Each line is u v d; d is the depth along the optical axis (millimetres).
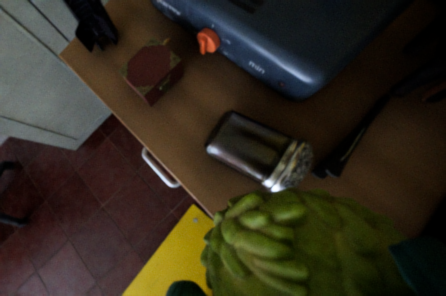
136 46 324
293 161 201
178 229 944
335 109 235
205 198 253
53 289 1063
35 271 1110
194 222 932
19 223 1103
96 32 283
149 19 328
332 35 192
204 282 875
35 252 1132
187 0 247
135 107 304
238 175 248
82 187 1133
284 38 203
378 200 209
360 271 71
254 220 95
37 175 1229
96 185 1112
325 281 73
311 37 196
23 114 689
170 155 276
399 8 185
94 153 1154
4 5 445
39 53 576
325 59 189
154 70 260
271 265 81
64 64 657
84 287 1022
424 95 212
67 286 1046
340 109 233
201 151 266
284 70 208
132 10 340
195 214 937
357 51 189
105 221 1059
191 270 897
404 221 200
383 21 185
